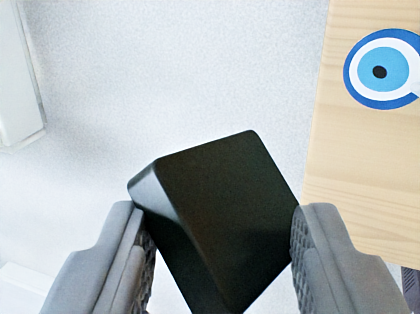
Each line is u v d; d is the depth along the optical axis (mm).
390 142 275
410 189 287
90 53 1321
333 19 250
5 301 2084
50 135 1612
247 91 1166
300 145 1188
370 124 275
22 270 2263
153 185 95
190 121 1302
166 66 1231
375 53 247
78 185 1707
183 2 1104
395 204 298
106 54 1297
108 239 88
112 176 1591
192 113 1283
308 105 1114
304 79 1081
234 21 1075
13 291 2144
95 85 1383
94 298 72
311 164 309
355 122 278
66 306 70
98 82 1371
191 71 1205
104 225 95
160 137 1388
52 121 1564
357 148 287
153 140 1408
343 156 295
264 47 1079
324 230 91
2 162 1842
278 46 1063
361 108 271
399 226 306
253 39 1080
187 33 1147
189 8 1106
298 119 1148
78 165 1639
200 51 1160
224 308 90
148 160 1467
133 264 82
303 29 1015
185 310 1873
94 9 1228
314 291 76
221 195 106
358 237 326
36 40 1384
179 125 1328
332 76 268
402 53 241
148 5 1150
